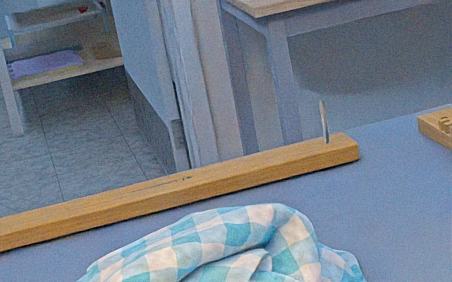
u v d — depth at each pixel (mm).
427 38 3271
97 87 5076
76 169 3950
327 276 761
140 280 687
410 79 3295
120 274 698
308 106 3239
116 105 4705
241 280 702
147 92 3660
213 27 3101
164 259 699
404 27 3243
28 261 970
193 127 3170
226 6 2926
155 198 1017
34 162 4125
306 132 3261
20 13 5341
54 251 981
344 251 855
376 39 3232
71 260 954
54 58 4721
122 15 3842
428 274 805
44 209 1032
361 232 899
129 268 699
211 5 3082
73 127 4494
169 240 731
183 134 3336
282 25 2502
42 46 4920
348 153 1052
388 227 899
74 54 4782
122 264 731
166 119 3335
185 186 1022
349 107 3272
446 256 828
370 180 1008
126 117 4493
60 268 942
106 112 4625
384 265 833
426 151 1054
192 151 3273
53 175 3931
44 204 3649
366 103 3282
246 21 2730
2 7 6138
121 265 730
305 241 749
